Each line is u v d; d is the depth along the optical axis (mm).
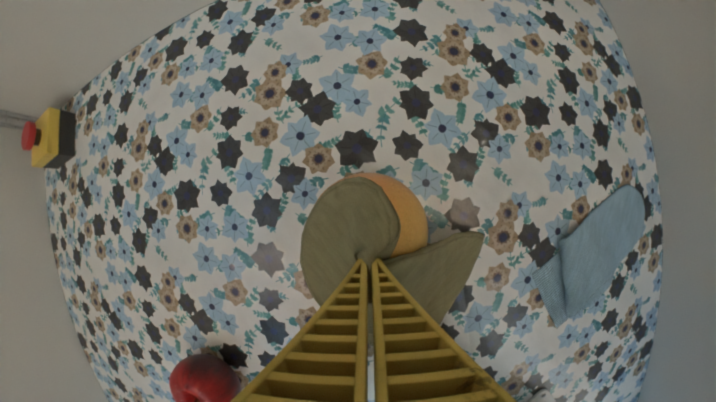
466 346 221
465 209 222
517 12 214
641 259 202
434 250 163
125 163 250
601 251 199
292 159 233
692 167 142
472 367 53
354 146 229
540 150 215
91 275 259
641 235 202
